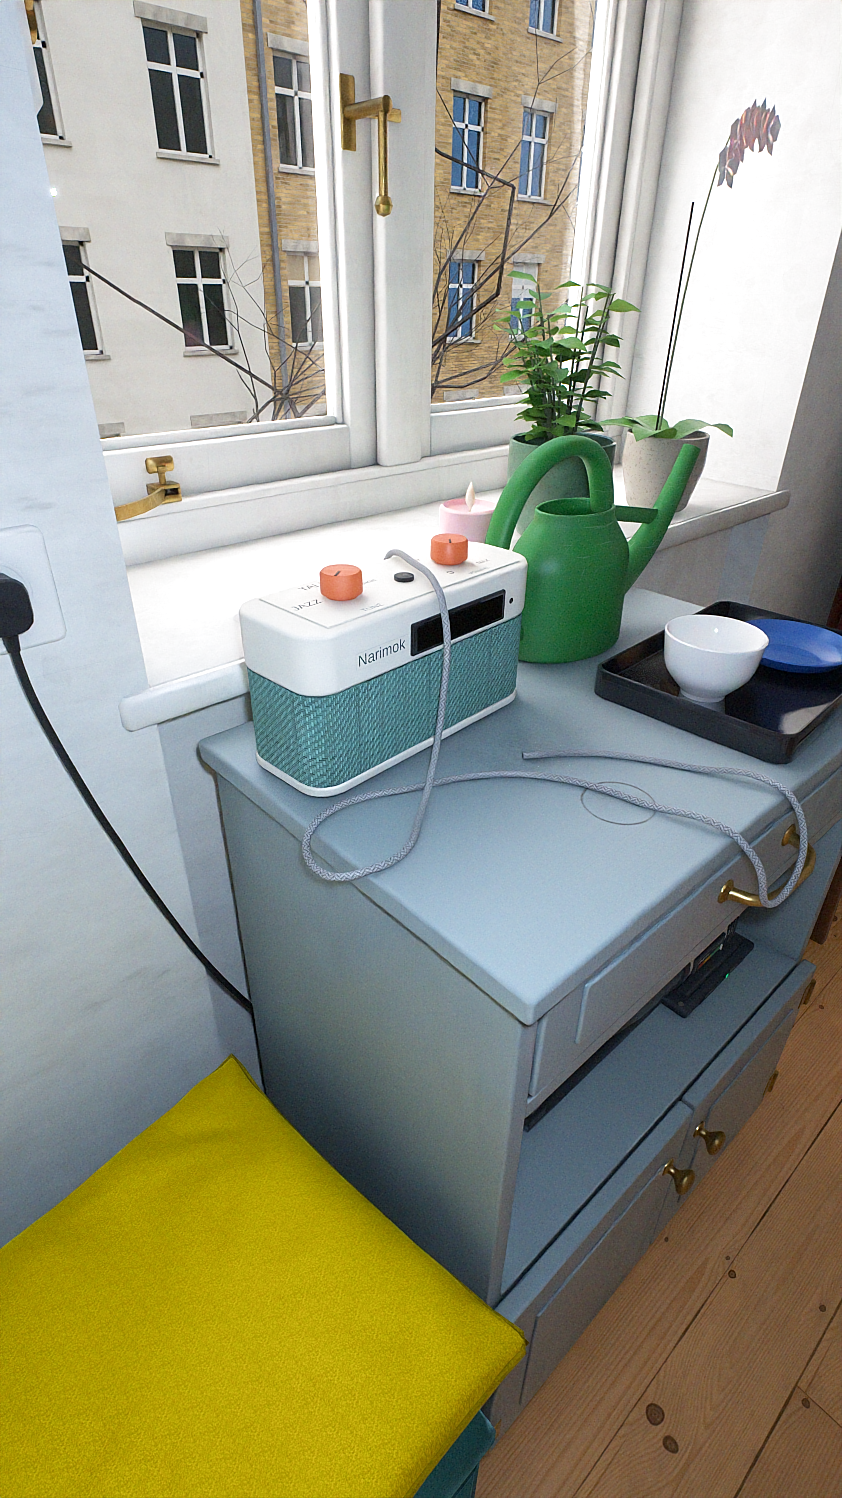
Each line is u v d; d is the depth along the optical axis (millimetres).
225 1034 942
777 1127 1173
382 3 825
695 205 1193
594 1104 796
